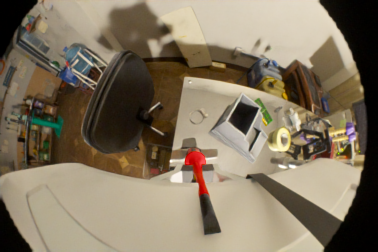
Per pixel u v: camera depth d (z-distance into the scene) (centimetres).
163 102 121.8
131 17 60.4
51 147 147.9
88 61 89.2
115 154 119.4
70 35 55.5
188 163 11.0
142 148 116.4
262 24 43.1
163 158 94.3
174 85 123.8
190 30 72.9
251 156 18.1
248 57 89.6
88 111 24.2
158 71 130.3
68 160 131.1
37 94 97.7
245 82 113.9
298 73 59.0
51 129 143.7
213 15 54.2
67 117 147.0
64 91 167.0
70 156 131.3
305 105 54.0
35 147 100.3
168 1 45.7
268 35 50.4
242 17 46.2
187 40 85.0
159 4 48.7
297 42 34.7
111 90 27.3
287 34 35.8
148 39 92.5
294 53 48.4
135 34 83.9
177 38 84.3
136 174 112.5
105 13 47.4
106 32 68.7
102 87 25.0
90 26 49.9
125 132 43.7
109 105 28.7
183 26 69.6
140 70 39.3
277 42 51.4
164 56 121.1
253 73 96.9
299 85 57.4
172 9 54.1
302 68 46.9
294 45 40.3
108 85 26.2
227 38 75.3
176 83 123.9
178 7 51.7
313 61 35.5
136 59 33.3
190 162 10.7
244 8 36.7
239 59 98.1
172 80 125.3
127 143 48.1
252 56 85.6
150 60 131.1
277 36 45.3
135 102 45.1
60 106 160.2
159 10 55.3
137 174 112.3
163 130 116.6
